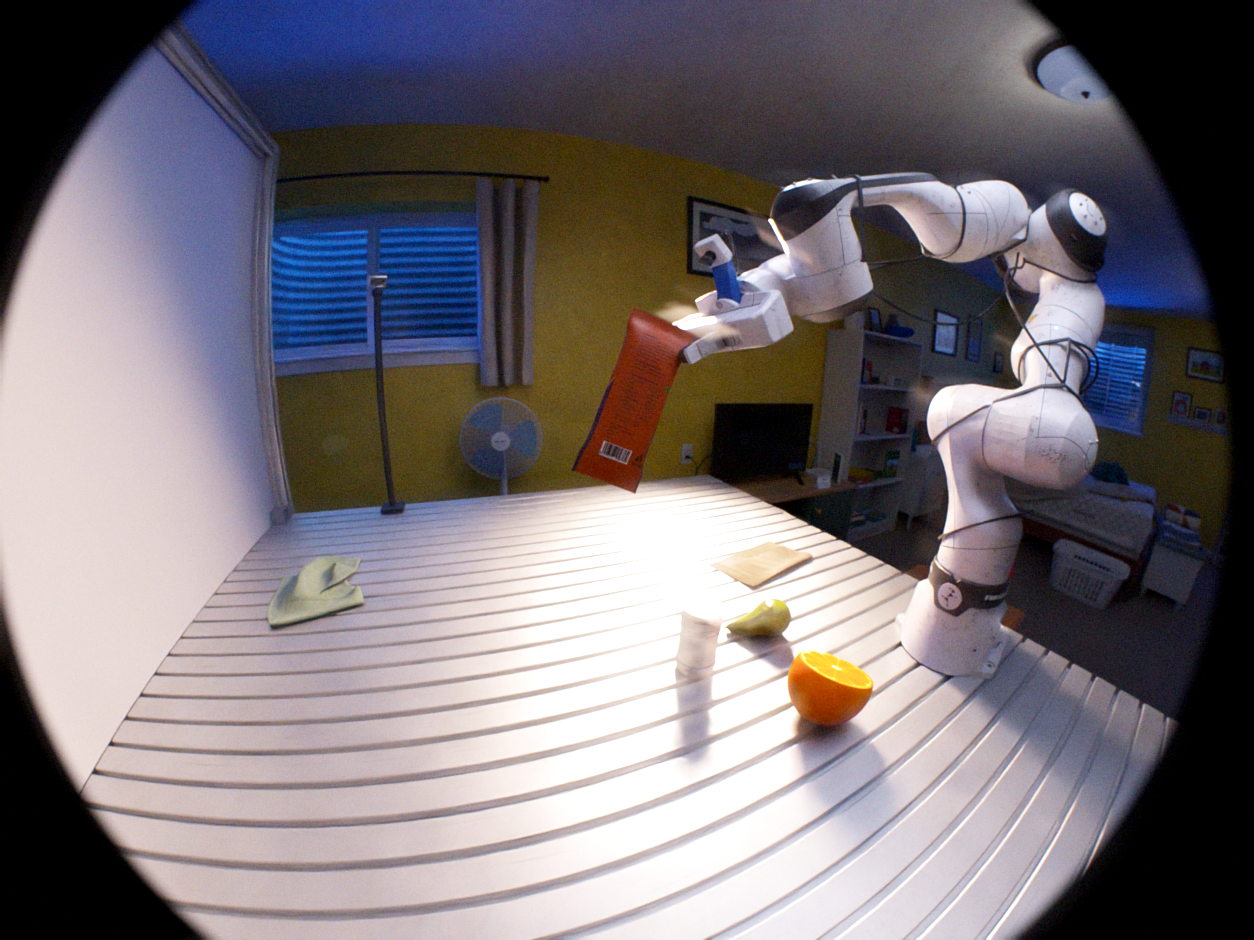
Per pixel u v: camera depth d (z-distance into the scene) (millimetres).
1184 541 1263
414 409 1809
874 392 2852
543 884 242
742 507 1093
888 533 2888
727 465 2221
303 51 792
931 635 468
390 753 351
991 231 387
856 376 2377
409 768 337
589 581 731
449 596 658
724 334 454
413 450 1853
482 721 413
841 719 363
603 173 1817
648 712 439
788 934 186
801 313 524
